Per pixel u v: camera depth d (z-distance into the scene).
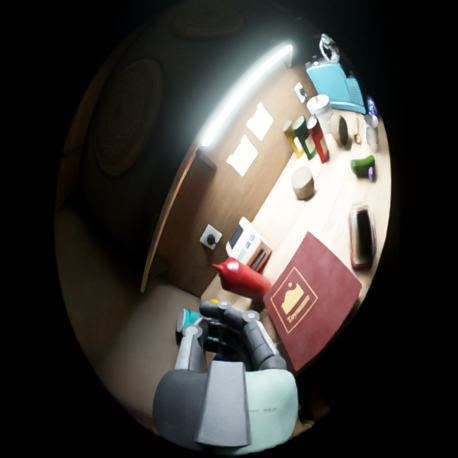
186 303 0.648
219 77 0.318
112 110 0.189
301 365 0.130
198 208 0.522
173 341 0.410
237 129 0.430
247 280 0.301
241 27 0.167
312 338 0.149
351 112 0.158
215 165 0.436
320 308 0.168
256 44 0.238
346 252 0.181
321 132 0.263
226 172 0.492
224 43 0.239
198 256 0.618
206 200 0.518
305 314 0.195
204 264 0.648
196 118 0.376
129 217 0.458
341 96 0.157
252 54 0.273
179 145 0.401
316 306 0.180
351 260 0.154
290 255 0.357
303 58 0.246
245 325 0.083
